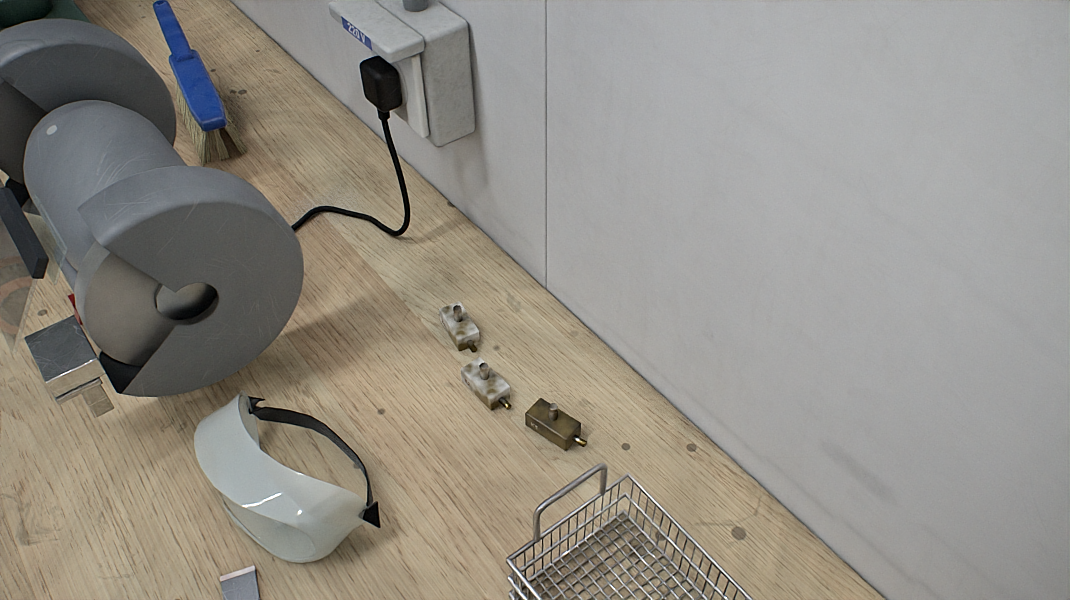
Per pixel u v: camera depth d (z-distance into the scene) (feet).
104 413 2.278
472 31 2.413
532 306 2.711
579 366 2.542
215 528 2.190
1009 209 1.334
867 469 1.898
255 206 2.114
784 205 1.729
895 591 2.019
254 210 2.115
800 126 1.599
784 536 2.159
